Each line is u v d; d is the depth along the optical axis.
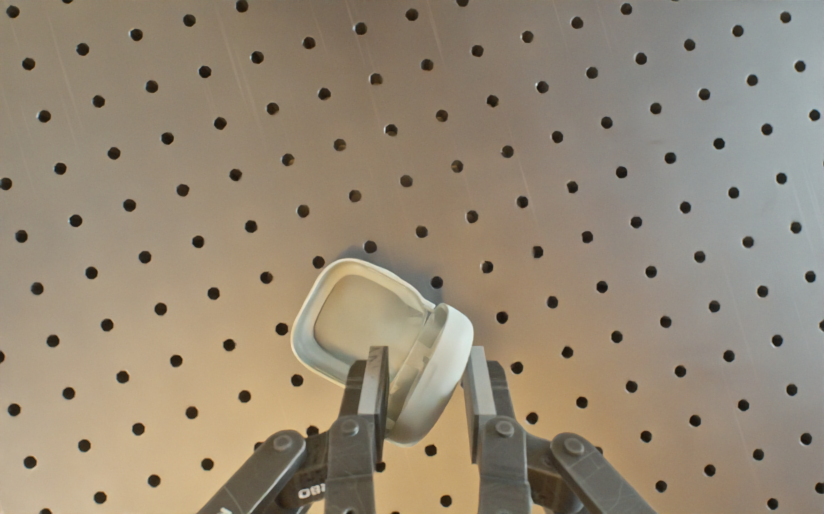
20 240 0.208
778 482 0.218
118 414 0.207
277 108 0.219
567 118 0.216
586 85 0.216
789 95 0.220
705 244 0.218
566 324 0.215
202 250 0.209
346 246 0.211
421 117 0.213
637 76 0.217
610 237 0.216
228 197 0.209
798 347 0.219
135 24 0.208
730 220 0.218
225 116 0.210
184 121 0.209
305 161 0.211
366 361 0.168
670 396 0.217
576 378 0.215
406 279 0.212
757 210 0.219
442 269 0.213
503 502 0.105
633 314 0.216
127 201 0.210
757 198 0.219
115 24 0.208
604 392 0.215
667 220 0.217
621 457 0.215
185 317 0.208
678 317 0.217
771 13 0.220
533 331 0.214
